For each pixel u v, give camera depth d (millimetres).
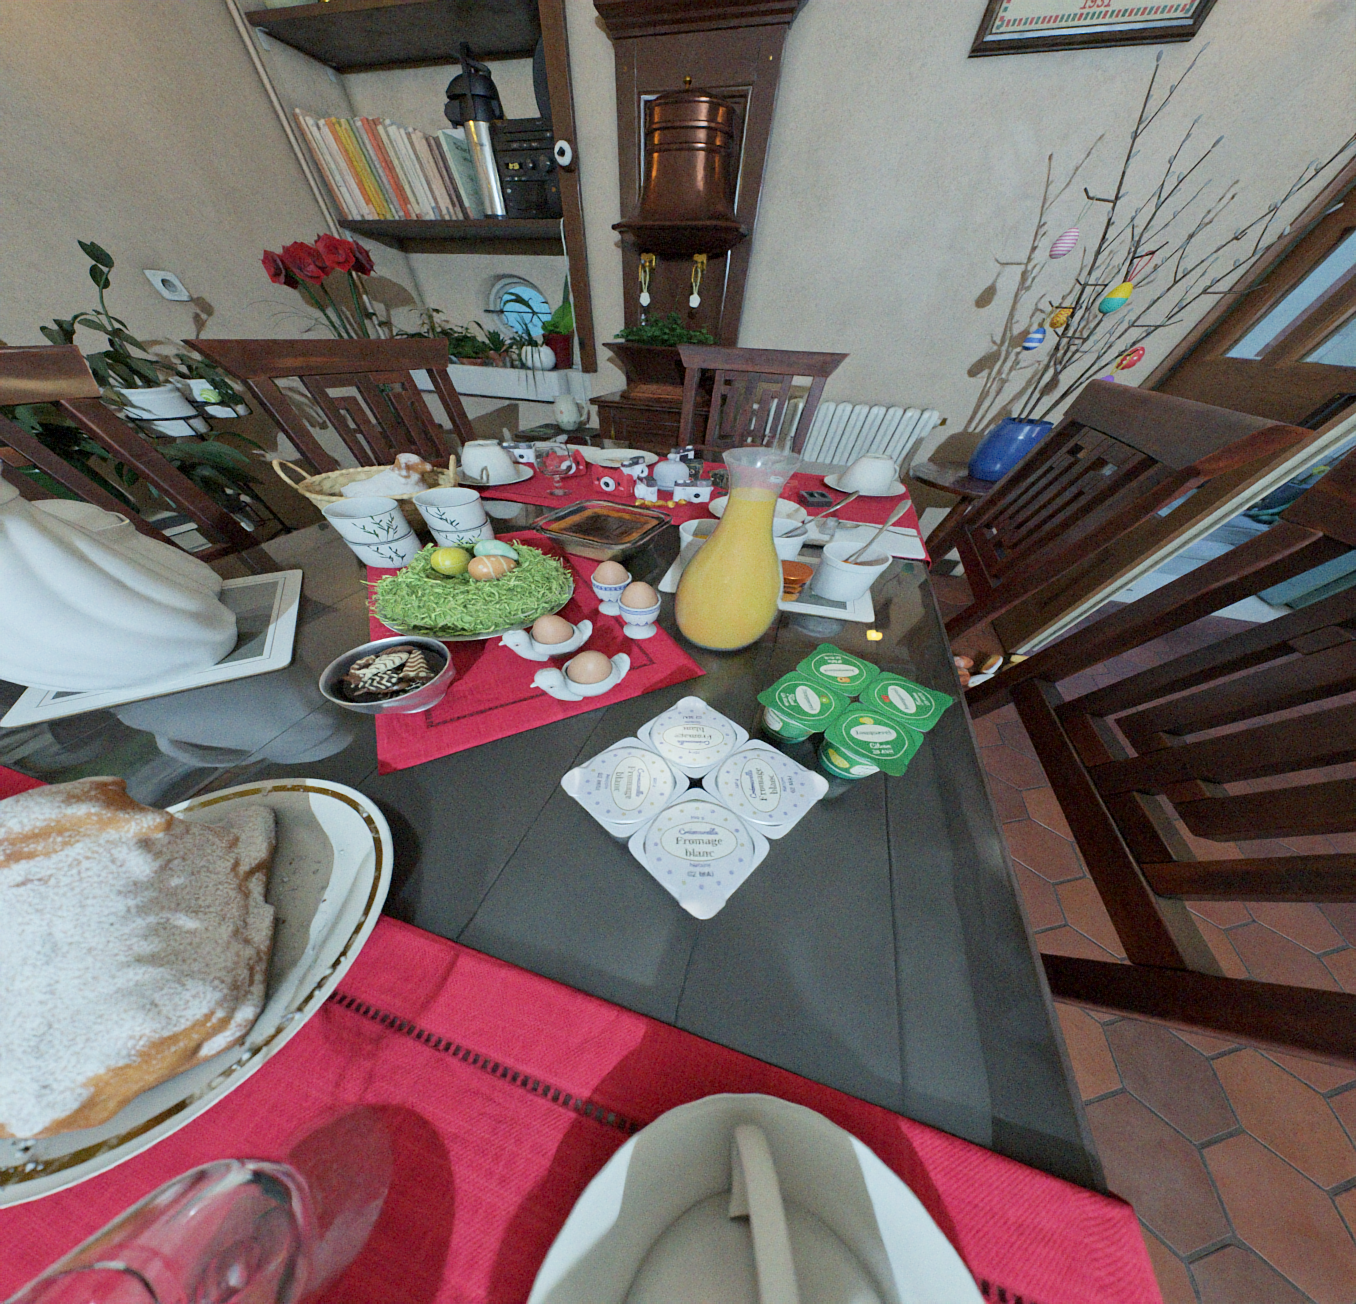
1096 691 416
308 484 657
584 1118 196
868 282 1271
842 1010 236
